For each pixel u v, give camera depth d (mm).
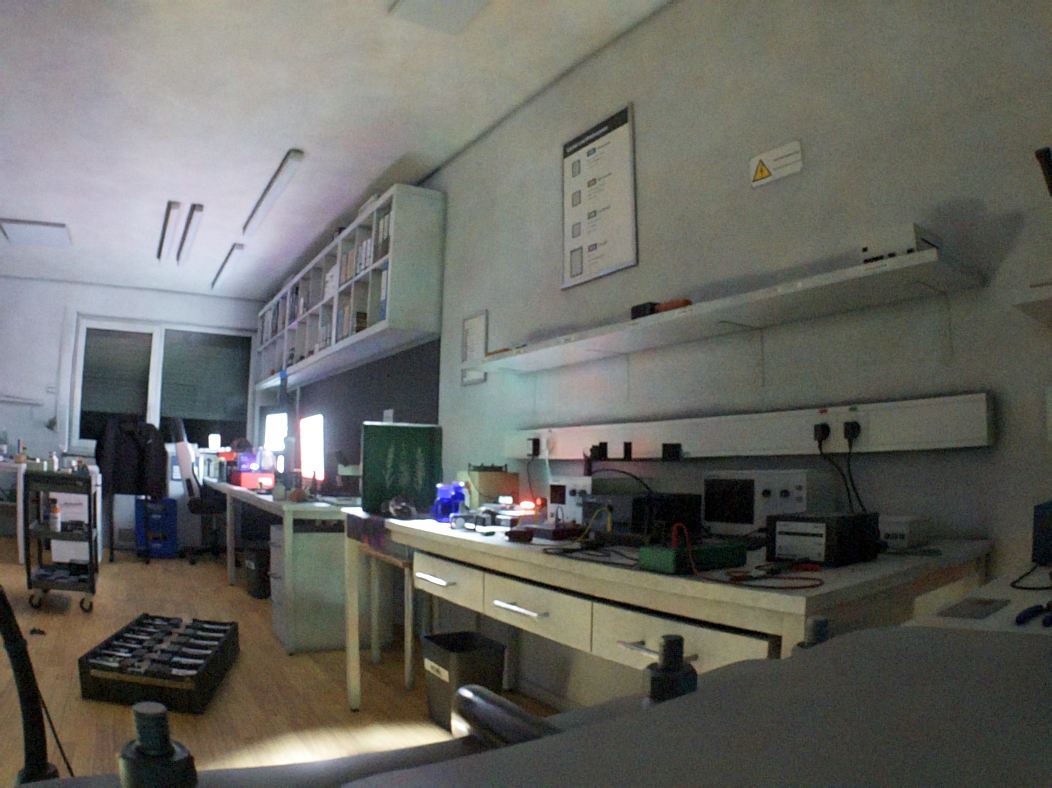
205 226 4754
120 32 2243
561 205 2805
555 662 2625
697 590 1042
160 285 6390
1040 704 103
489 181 3384
